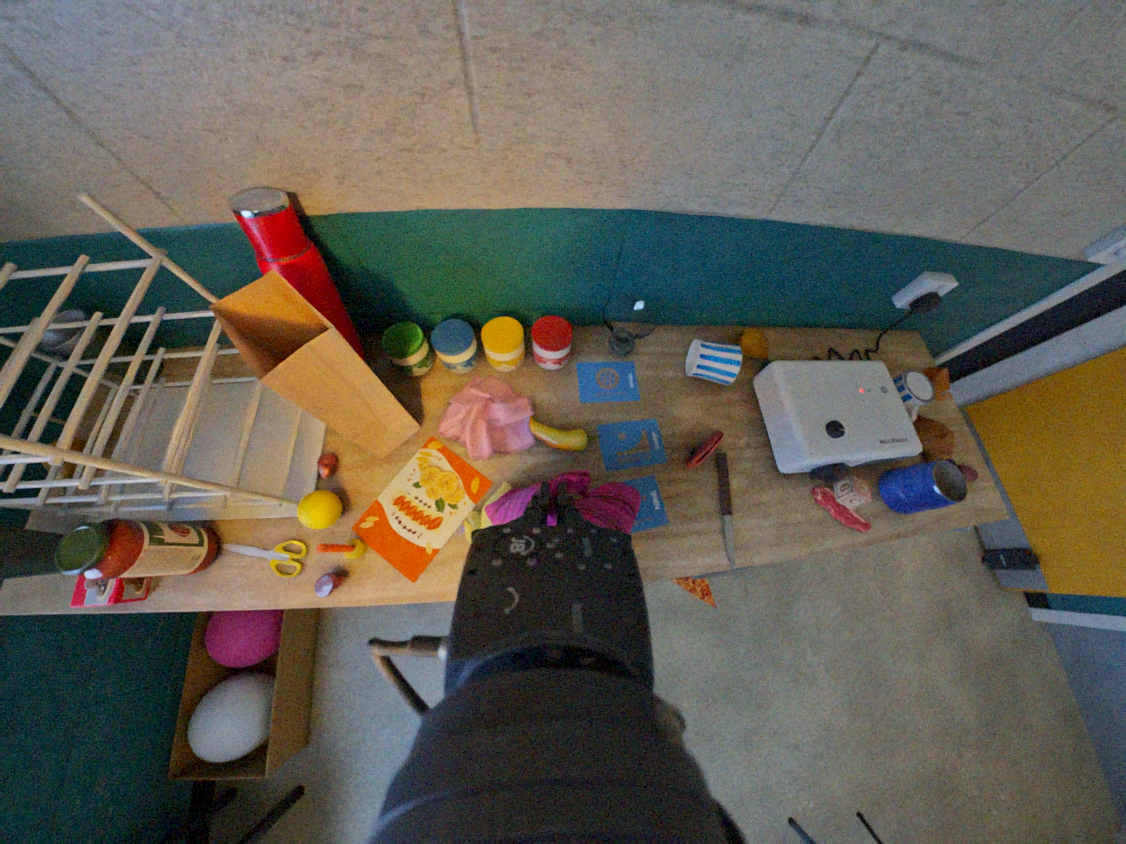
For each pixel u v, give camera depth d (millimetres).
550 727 72
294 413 585
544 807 57
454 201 429
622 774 65
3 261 387
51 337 463
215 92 278
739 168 413
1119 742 1190
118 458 394
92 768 656
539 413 634
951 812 1073
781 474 630
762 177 426
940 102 333
